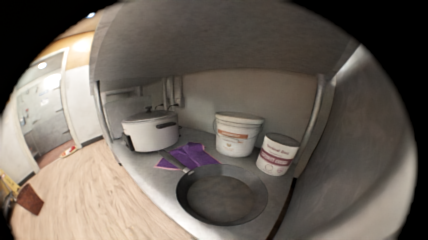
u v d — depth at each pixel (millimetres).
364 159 83
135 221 490
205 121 960
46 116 849
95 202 539
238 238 248
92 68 202
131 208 558
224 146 582
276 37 103
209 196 373
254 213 288
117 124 887
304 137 469
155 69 522
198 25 99
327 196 180
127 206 565
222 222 287
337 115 237
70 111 840
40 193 382
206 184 421
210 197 369
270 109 582
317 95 307
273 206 335
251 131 493
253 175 410
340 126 210
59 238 201
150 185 409
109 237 370
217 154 619
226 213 316
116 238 378
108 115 771
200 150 641
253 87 560
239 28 101
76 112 935
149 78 789
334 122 266
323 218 144
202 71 680
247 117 498
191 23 88
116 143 751
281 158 406
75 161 937
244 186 414
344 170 148
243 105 678
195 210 324
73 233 293
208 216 307
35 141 799
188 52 300
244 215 308
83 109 1008
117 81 604
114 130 893
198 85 785
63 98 617
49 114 907
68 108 785
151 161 547
